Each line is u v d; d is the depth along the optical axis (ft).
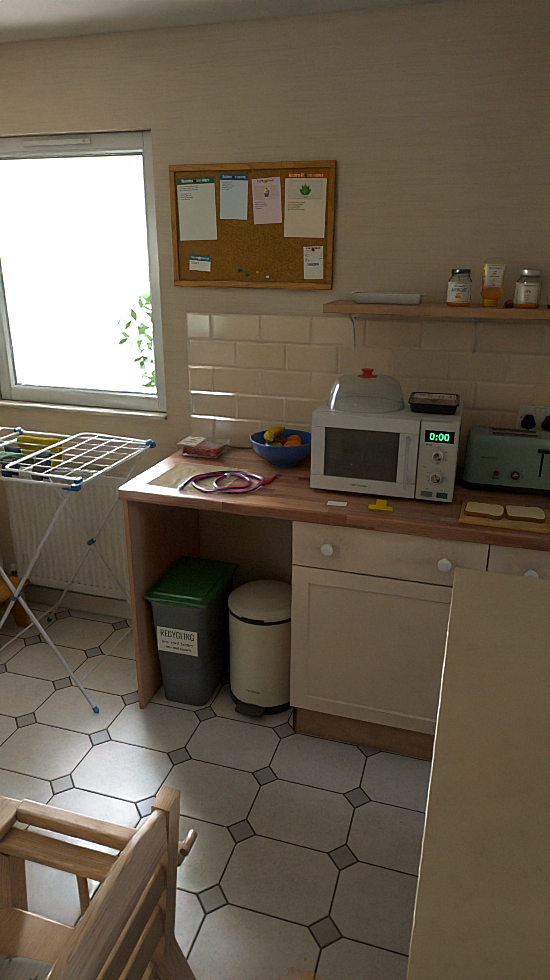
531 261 6.956
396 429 6.539
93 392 9.202
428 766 7.267
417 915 2.496
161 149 7.678
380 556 6.514
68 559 9.795
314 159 7.237
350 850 6.237
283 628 7.696
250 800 6.791
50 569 9.959
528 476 6.913
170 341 8.450
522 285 6.547
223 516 9.090
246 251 7.748
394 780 7.068
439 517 6.371
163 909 3.197
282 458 7.660
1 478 7.152
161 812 2.939
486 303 6.735
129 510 7.247
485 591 4.926
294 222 7.479
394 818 6.590
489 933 2.432
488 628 4.435
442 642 6.653
